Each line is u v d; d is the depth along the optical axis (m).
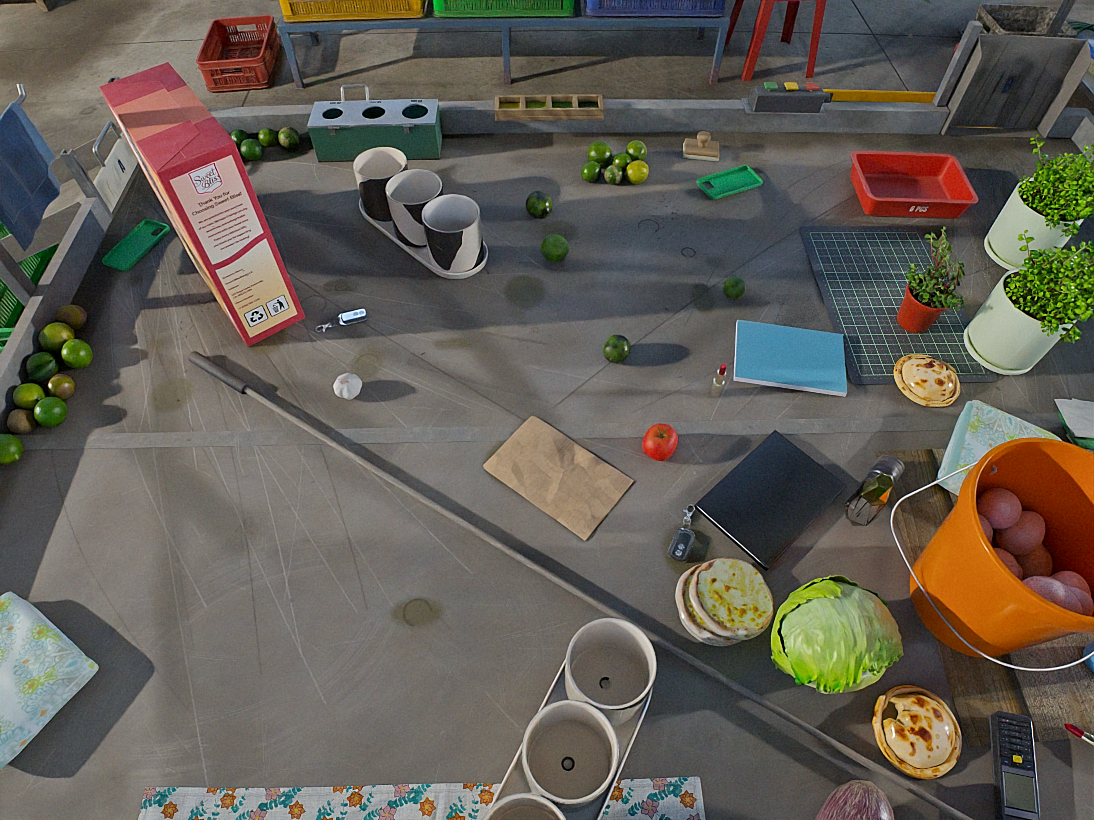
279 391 1.299
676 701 0.992
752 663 1.023
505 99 1.699
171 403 1.280
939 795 0.919
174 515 1.150
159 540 1.123
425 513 1.159
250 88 3.138
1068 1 3.002
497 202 1.614
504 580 1.094
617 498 1.177
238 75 3.083
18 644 0.981
